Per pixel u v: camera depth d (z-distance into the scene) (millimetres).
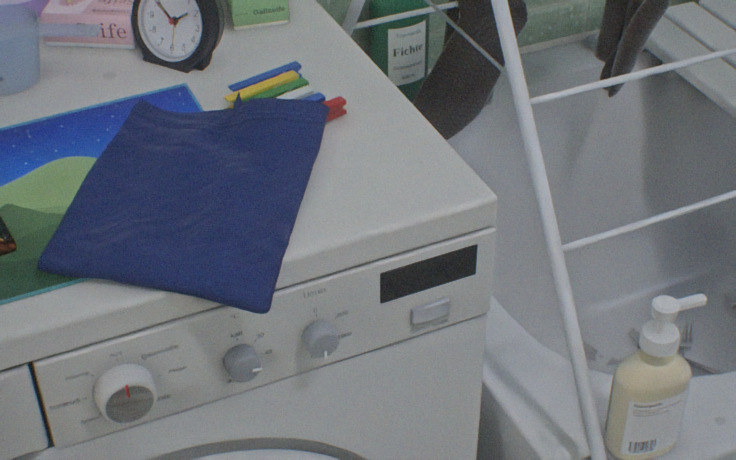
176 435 964
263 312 873
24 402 872
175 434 962
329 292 940
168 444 965
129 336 882
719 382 1197
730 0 1781
